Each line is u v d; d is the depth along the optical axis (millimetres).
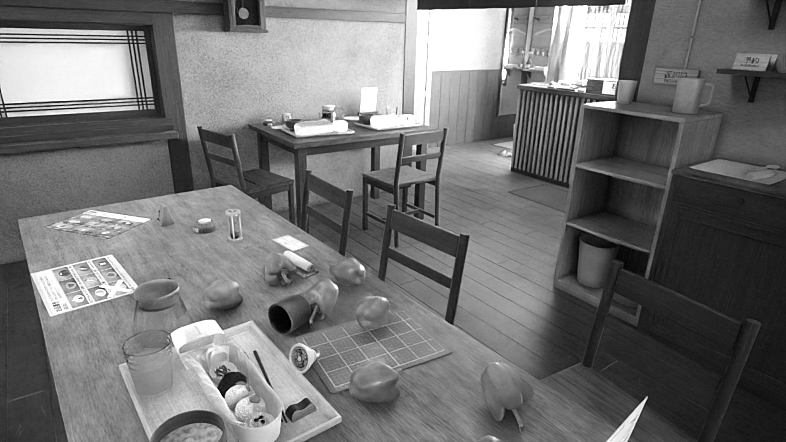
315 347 1122
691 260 2096
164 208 1764
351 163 4101
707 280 2059
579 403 1361
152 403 937
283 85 3556
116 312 1241
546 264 3085
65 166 2925
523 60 6590
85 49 2876
